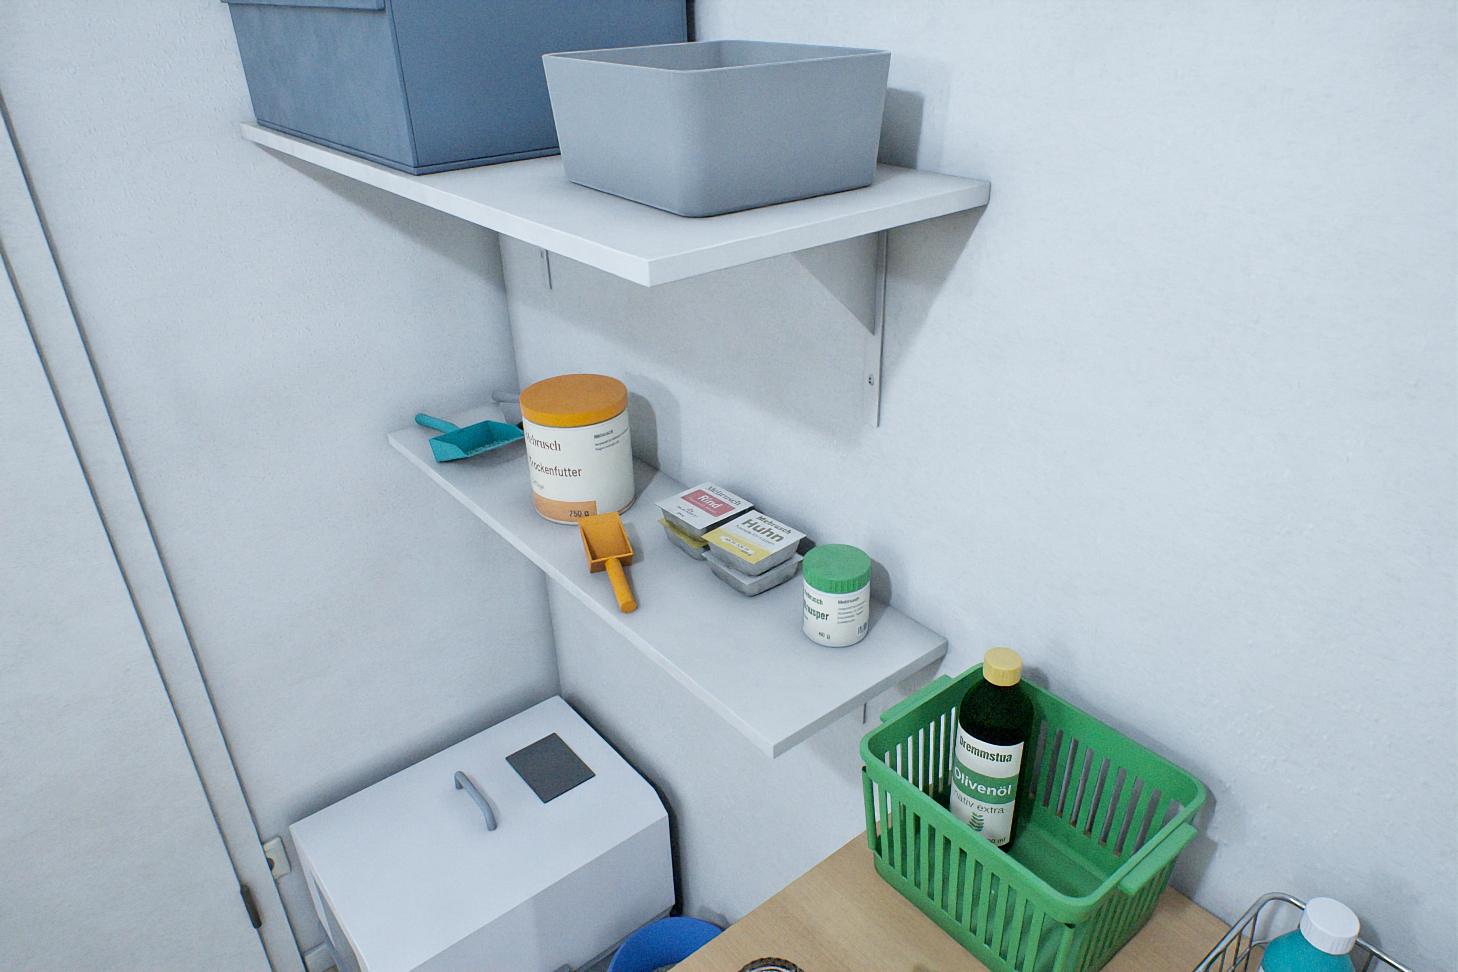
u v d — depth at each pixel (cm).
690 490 121.2
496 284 157.0
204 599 145.4
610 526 118.2
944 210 78.2
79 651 134.2
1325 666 71.6
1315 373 65.7
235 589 147.8
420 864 153.8
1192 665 80.4
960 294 86.8
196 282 129.9
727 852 160.6
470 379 160.0
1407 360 61.2
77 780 140.1
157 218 124.5
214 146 125.7
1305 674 73.0
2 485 121.6
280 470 145.8
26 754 134.6
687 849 173.0
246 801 161.6
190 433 136.1
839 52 80.1
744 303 111.2
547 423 118.8
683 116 67.5
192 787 151.5
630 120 72.6
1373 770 71.3
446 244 149.5
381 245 143.4
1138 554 81.0
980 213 82.5
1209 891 86.3
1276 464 69.7
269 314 137.1
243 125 123.2
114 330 125.9
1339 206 61.4
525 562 180.1
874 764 82.9
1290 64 61.0
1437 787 68.1
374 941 141.8
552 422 118.5
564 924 158.9
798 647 101.9
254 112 121.2
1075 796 90.5
